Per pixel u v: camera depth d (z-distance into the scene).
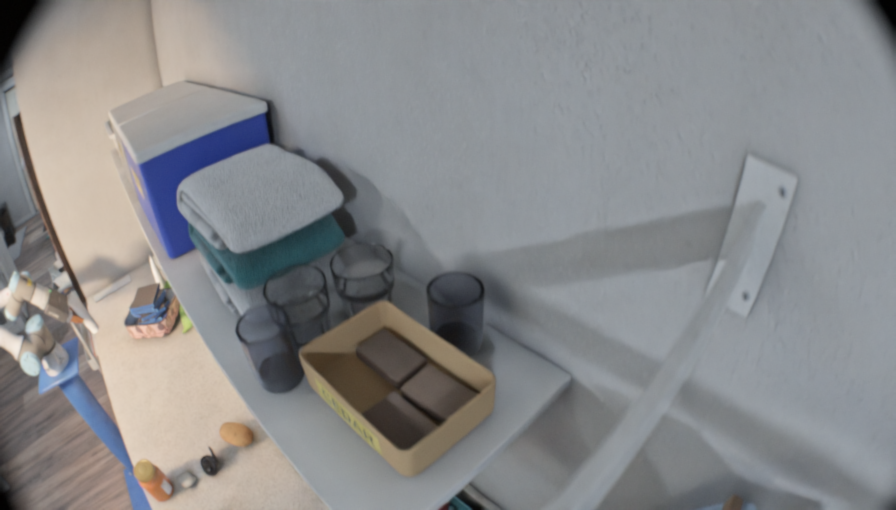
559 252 0.425
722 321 0.326
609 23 0.281
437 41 0.403
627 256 0.371
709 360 0.349
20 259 3.428
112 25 1.077
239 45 0.718
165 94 0.916
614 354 0.430
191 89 0.898
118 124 0.746
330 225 0.573
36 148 1.039
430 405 0.434
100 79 1.150
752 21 0.205
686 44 0.249
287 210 0.503
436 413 0.428
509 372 0.492
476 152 0.440
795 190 0.238
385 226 0.622
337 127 0.597
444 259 0.560
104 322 1.324
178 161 0.612
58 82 1.007
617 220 0.362
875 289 0.210
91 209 1.339
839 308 0.239
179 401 1.078
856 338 0.233
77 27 0.961
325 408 0.453
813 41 0.180
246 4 0.634
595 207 0.372
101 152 1.286
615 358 0.431
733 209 0.277
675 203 0.316
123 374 1.136
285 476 0.929
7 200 3.866
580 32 0.301
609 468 0.122
